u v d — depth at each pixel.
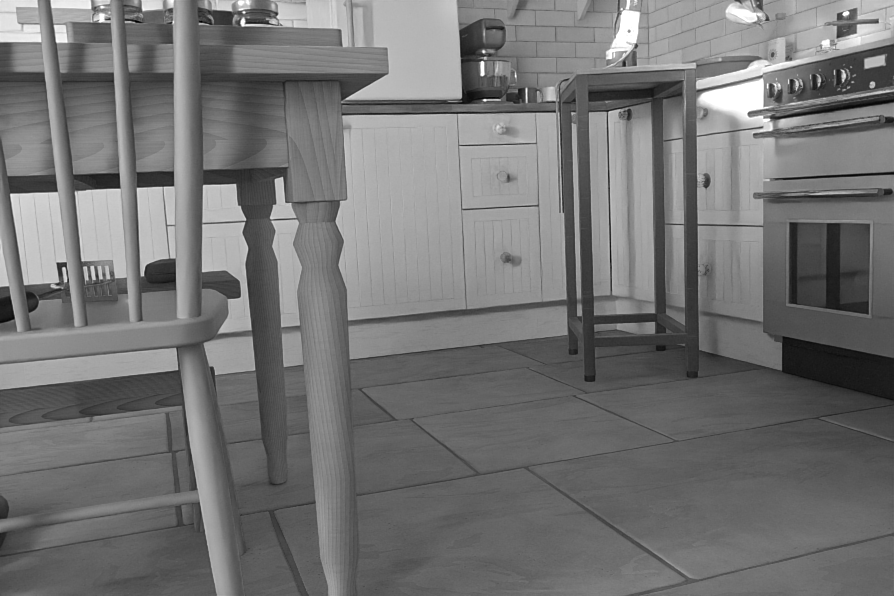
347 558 1.110
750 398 2.215
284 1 3.333
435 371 2.758
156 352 2.794
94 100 0.951
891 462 1.668
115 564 1.363
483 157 3.067
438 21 2.986
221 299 1.150
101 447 2.052
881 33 2.692
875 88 2.000
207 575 1.305
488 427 2.061
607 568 1.262
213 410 1.001
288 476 1.763
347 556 1.109
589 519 1.454
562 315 3.305
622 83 2.381
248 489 1.694
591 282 2.455
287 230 2.850
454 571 1.277
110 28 0.912
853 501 1.476
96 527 1.528
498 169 3.093
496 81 3.194
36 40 3.044
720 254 2.657
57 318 1.022
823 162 2.173
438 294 3.063
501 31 3.170
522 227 3.151
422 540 1.399
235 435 2.100
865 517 1.404
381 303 2.992
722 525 1.400
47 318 1.027
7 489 1.767
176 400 1.548
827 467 1.657
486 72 3.177
